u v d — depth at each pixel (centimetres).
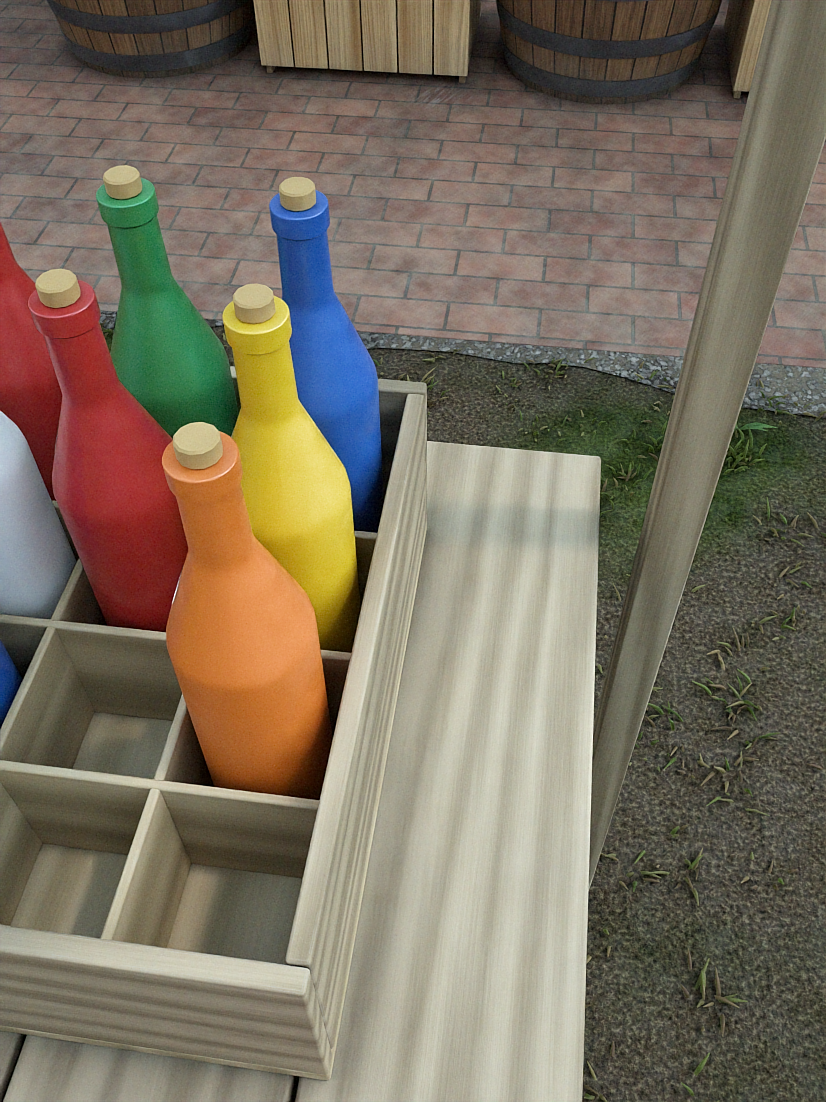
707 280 62.3
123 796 55.0
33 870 61.0
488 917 60.1
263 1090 54.3
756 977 130.8
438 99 283.7
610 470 190.1
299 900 45.7
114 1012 49.6
